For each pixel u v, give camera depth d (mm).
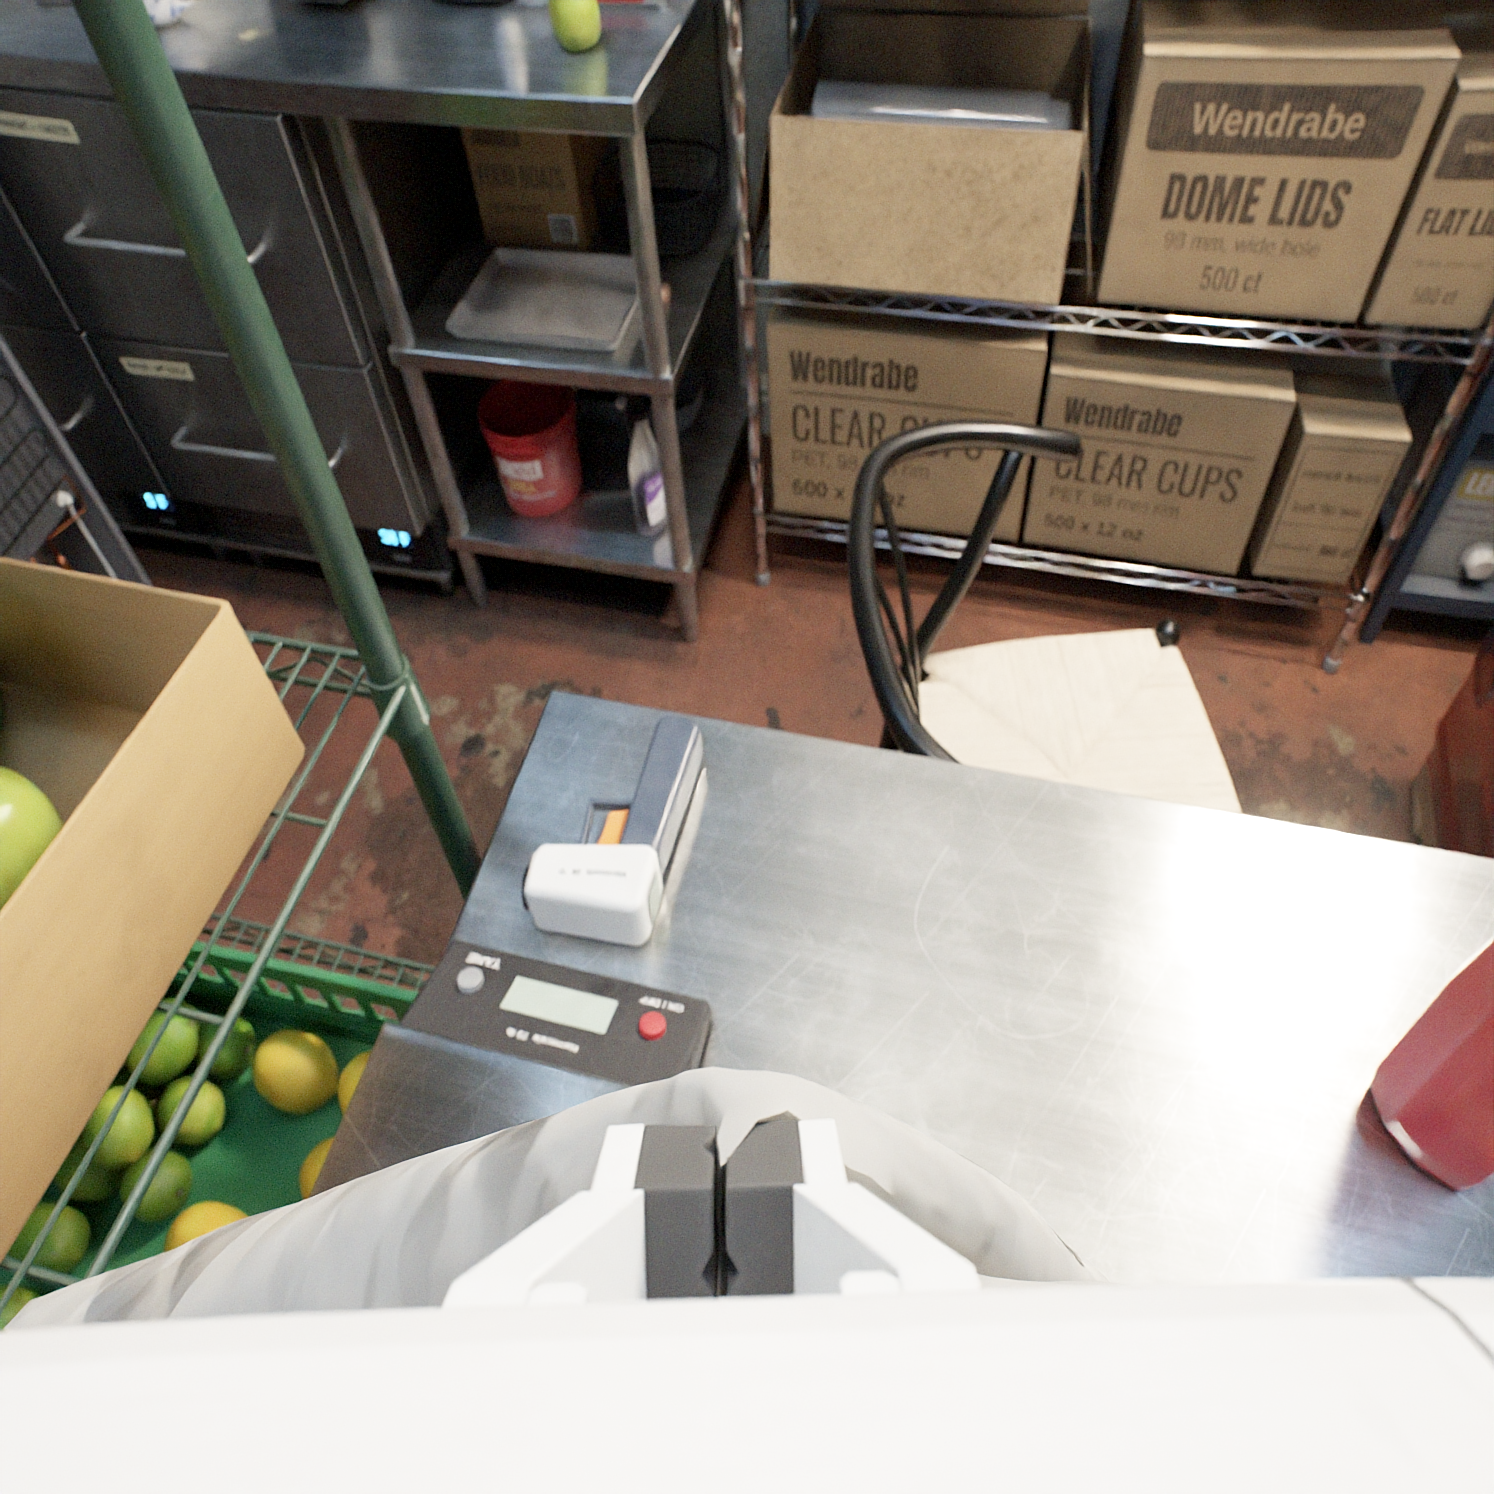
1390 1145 544
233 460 1922
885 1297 77
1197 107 1359
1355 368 1703
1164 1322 73
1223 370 1637
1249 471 1676
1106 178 1631
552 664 2012
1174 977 606
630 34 1422
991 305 1720
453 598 2138
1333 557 1755
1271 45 1323
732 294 2091
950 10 1701
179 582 2218
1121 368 1655
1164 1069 575
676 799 665
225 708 536
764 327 2238
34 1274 451
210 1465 63
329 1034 923
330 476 543
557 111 1327
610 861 627
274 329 489
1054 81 1732
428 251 1842
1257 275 1481
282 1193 843
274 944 539
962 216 1502
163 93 411
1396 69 1284
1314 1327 72
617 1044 565
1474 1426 64
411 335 1712
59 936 454
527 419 2043
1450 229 1384
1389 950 609
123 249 1600
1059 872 653
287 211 1529
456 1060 545
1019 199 1471
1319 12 1373
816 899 651
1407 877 636
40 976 447
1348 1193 532
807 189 1538
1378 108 1313
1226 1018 590
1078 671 1319
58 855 447
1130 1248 522
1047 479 1794
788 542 2180
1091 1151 551
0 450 1737
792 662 1978
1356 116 1324
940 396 1736
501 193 1835
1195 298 1523
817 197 1540
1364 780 1745
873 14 1734
